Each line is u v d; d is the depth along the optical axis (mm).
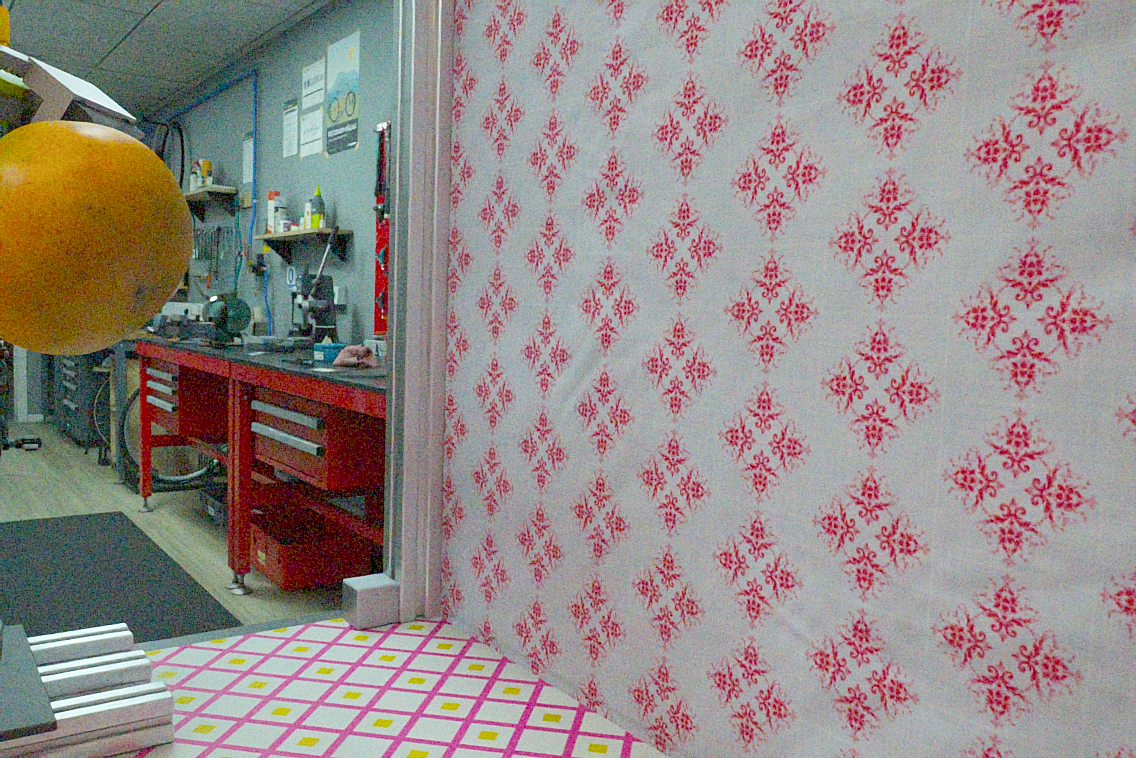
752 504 527
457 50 793
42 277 290
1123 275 364
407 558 815
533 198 702
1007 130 401
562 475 679
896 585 451
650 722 603
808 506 494
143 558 4005
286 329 5192
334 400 2740
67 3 4779
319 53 4725
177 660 718
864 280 462
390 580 822
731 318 537
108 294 308
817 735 492
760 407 520
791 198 499
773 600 515
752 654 529
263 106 5420
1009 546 404
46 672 614
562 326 675
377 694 668
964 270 419
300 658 731
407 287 793
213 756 570
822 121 481
